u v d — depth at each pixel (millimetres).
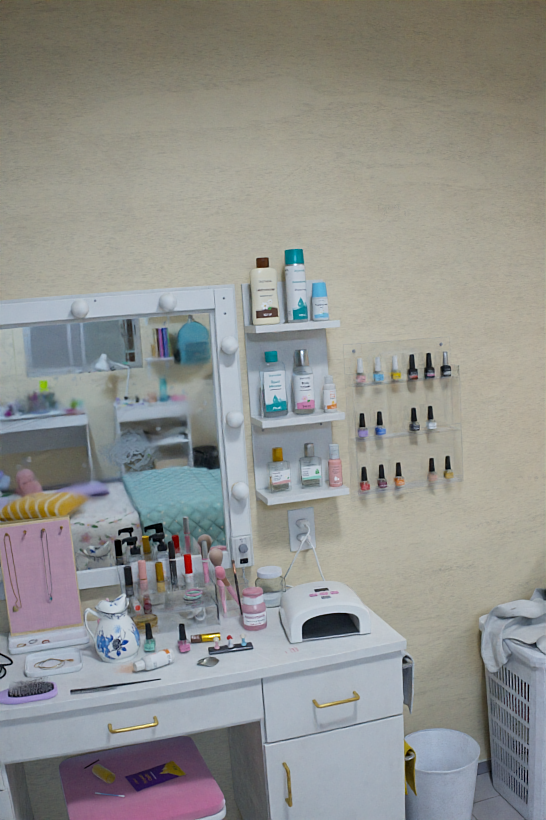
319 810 1875
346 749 1875
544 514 2489
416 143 2222
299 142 2126
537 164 2341
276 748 1821
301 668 1802
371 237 2216
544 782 2193
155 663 1783
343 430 2259
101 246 2012
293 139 2120
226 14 2028
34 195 1949
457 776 2139
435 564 2395
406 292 2265
